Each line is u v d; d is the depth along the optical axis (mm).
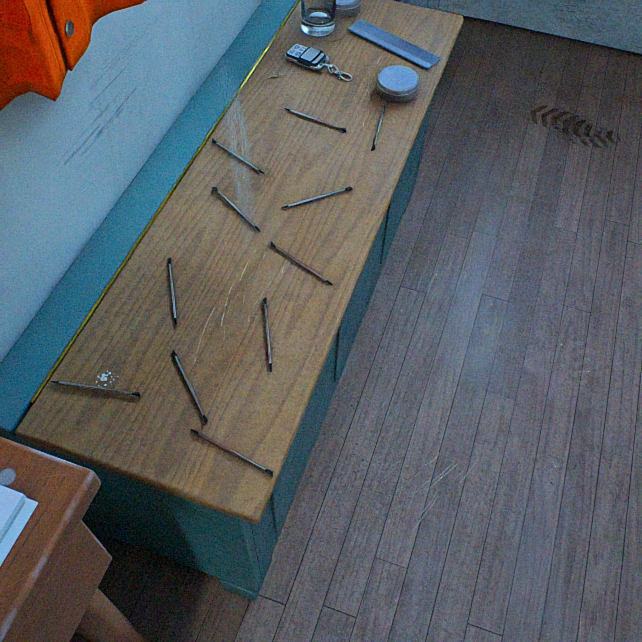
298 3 1275
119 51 902
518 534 1184
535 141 1757
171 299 882
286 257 926
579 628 1100
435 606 1114
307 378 821
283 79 1141
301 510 1199
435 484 1232
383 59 1179
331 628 1092
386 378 1353
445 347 1397
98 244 931
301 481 1229
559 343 1409
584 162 1717
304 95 1119
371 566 1148
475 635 1091
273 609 1106
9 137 747
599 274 1514
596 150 1743
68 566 446
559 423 1306
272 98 1113
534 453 1270
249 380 818
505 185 1664
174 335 851
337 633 1088
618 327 1435
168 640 1076
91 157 911
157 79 1019
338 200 988
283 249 933
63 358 830
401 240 1556
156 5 956
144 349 838
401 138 1066
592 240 1570
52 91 631
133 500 875
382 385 1343
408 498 1216
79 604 482
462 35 2011
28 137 777
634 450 1278
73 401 796
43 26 607
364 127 1078
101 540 1141
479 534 1182
